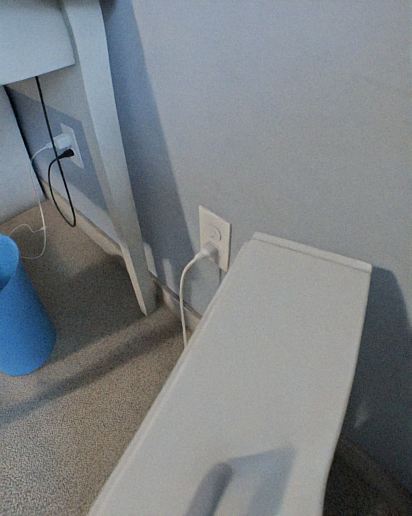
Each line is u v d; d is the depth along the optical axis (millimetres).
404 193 266
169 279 803
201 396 195
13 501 578
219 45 322
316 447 170
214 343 220
